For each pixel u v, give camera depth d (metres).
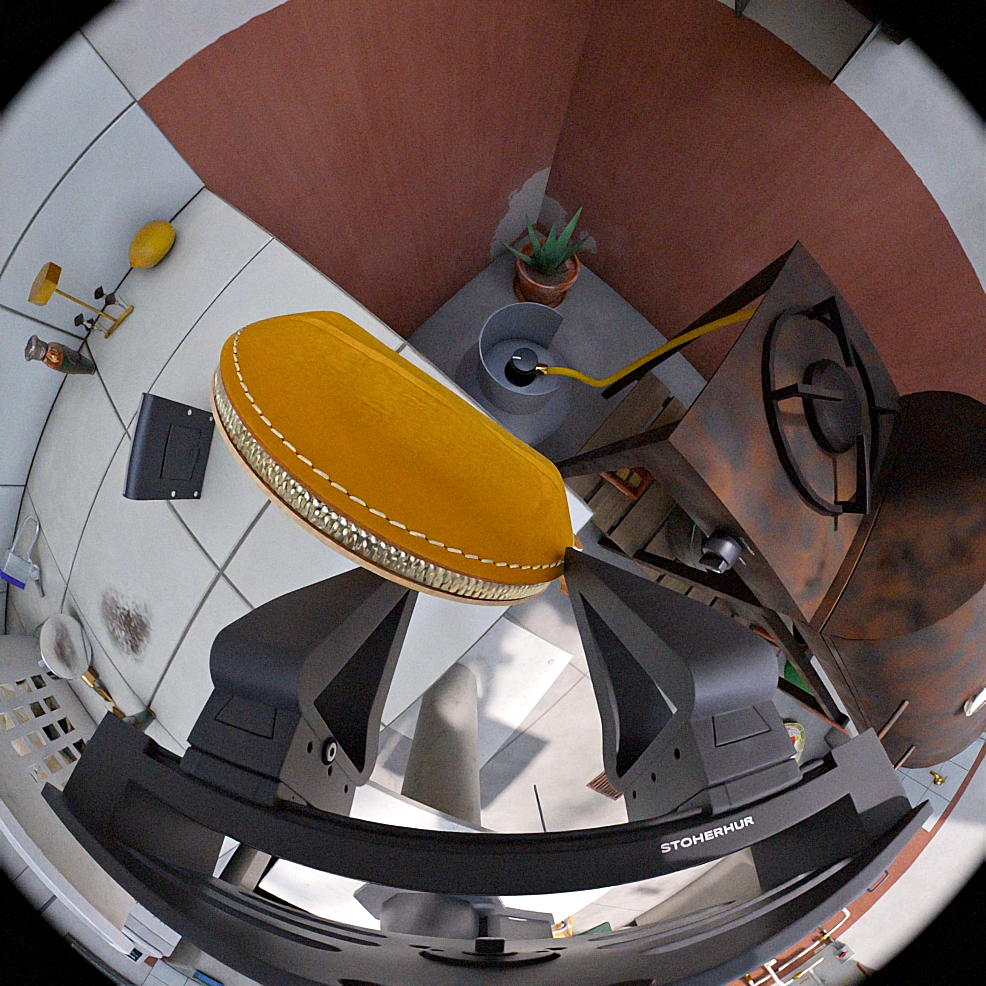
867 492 0.225
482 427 0.150
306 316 0.122
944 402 0.198
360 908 0.276
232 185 0.256
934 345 0.300
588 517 0.242
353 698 0.078
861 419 0.251
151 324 0.224
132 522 0.224
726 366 0.264
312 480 0.073
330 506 0.073
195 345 0.228
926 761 0.164
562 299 1.036
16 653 0.149
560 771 1.047
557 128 0.593
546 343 0.667
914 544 0.190
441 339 1.035
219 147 0.198
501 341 0.686
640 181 0.617
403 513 0.083
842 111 0.150
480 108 0.411
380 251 0.604
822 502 0.257
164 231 0.197
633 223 0.755
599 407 1.055
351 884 0.277
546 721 1.045
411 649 0.236
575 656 1.049
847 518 0.272
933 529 0.172
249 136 0.215
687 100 0.346
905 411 0.266
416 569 0.083
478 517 0.101
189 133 0.155
